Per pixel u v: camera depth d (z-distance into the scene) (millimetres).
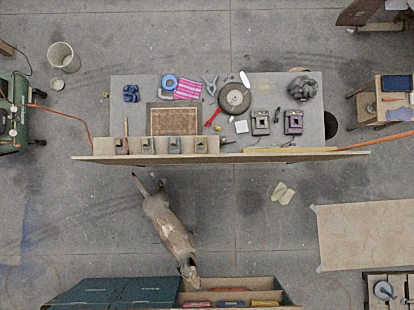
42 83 3186
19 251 3061
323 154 1603
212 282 2939
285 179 3110
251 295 2570
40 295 3029
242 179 3110
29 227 3078
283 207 3089
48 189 3105
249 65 3197
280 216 3083
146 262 3051
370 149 3131
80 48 3213
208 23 3231
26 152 3133
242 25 3229
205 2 3248
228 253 3056
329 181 3108
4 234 3073
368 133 3143
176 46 3213
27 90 2886
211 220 3080
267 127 2156
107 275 3042
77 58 3092
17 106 2659
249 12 3239
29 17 3238
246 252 3057
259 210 3087
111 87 2263
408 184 3104
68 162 3125
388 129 3146
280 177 3111
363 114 2959
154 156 1603
